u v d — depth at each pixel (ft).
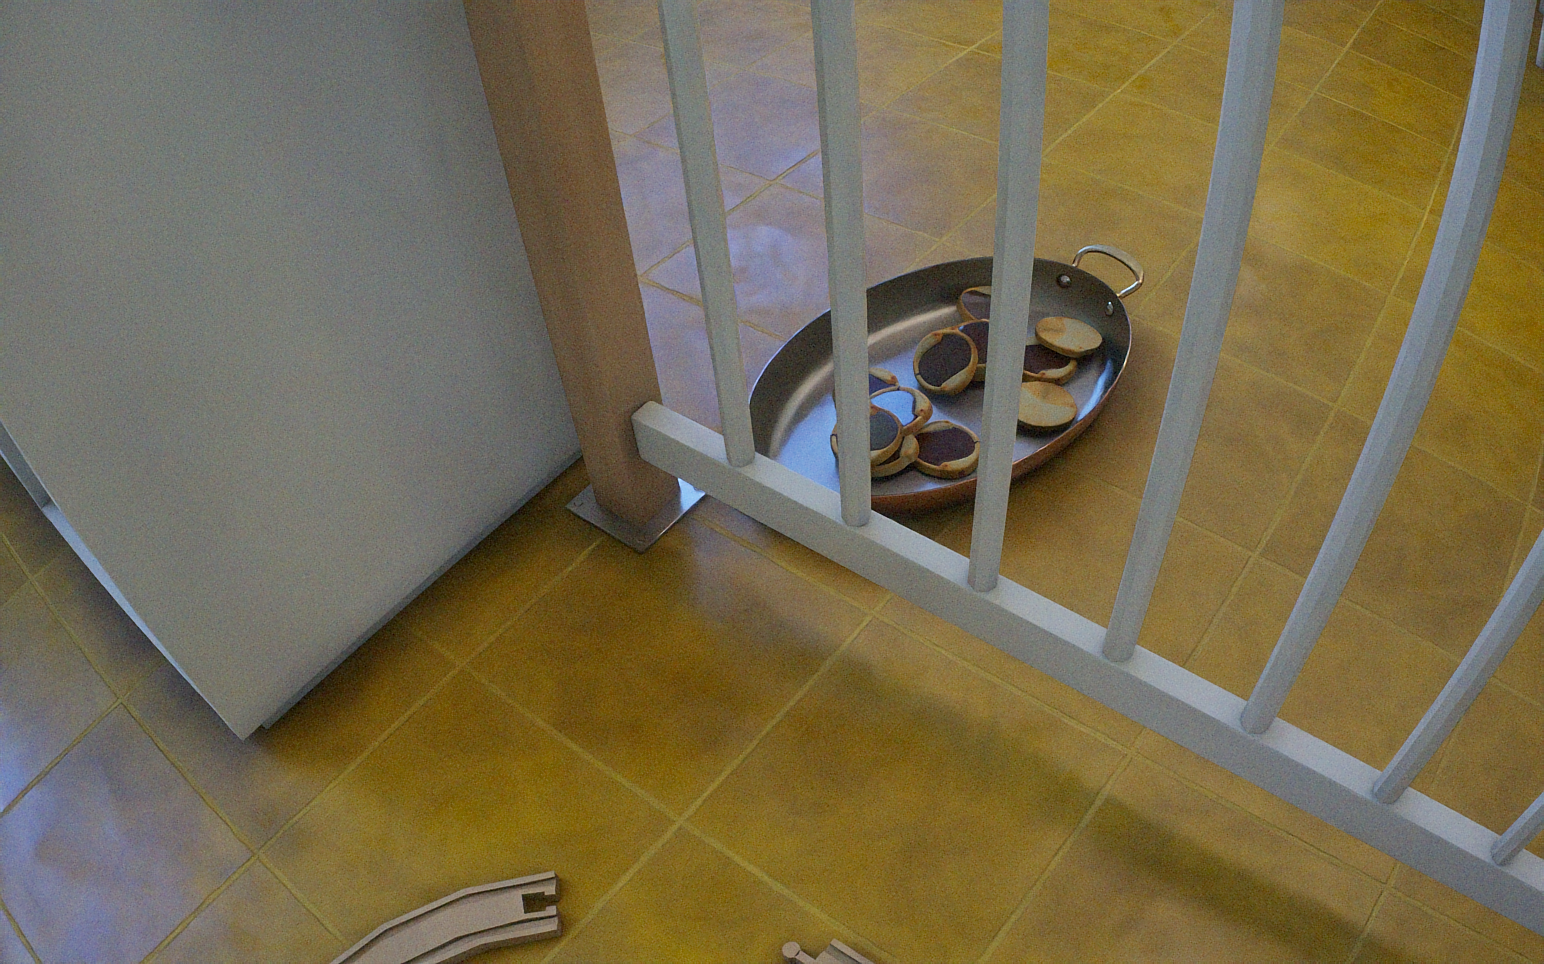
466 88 2.088
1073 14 4.644
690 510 2.838
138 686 2.596
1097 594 2.560
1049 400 2.939
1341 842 2.067
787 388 3.051
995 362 1.700
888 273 3.413
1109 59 4.321
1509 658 2.290
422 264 2.224
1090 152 3.819
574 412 2.601
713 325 2.112
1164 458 1.599
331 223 1.995
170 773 2.418
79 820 2.332
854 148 1.617
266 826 2.316
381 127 1.976
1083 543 2.662
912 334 3.206
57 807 2.356
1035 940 2.028
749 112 4.161
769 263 3.493
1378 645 2.375
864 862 2.179
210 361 1.915
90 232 1.589
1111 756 2.279
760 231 3.614
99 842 2.291
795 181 3.801
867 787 2.291
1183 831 2.143
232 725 2.346
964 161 3.817
